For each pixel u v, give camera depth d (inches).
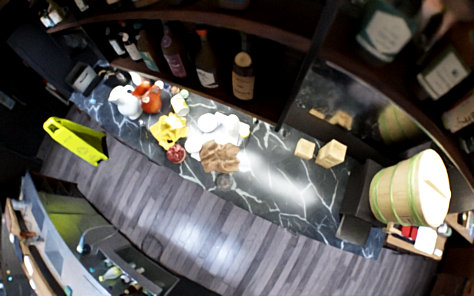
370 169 25.53
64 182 57.47
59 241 27.03
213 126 36.05
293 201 31.39
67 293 20.47
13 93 32.72
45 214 29.10
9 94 29.75
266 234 61.90
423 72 5.91
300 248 59.59
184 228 62.67
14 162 43.59
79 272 24.91
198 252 59.62
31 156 59.02
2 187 32.27
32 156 60.03
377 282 50.17
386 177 20.70
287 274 56.19
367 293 48.84
